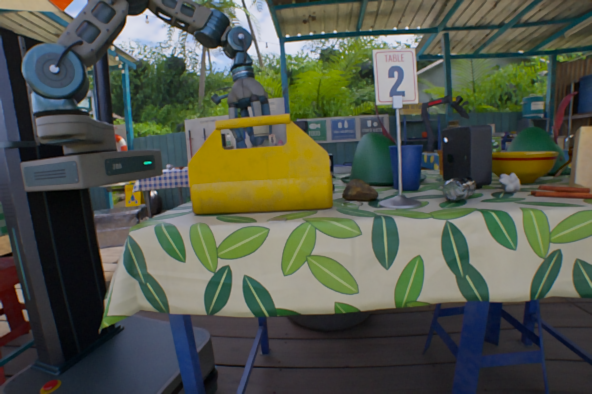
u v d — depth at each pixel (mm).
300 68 11832
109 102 904
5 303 1321
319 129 4333
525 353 818
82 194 890
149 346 912
